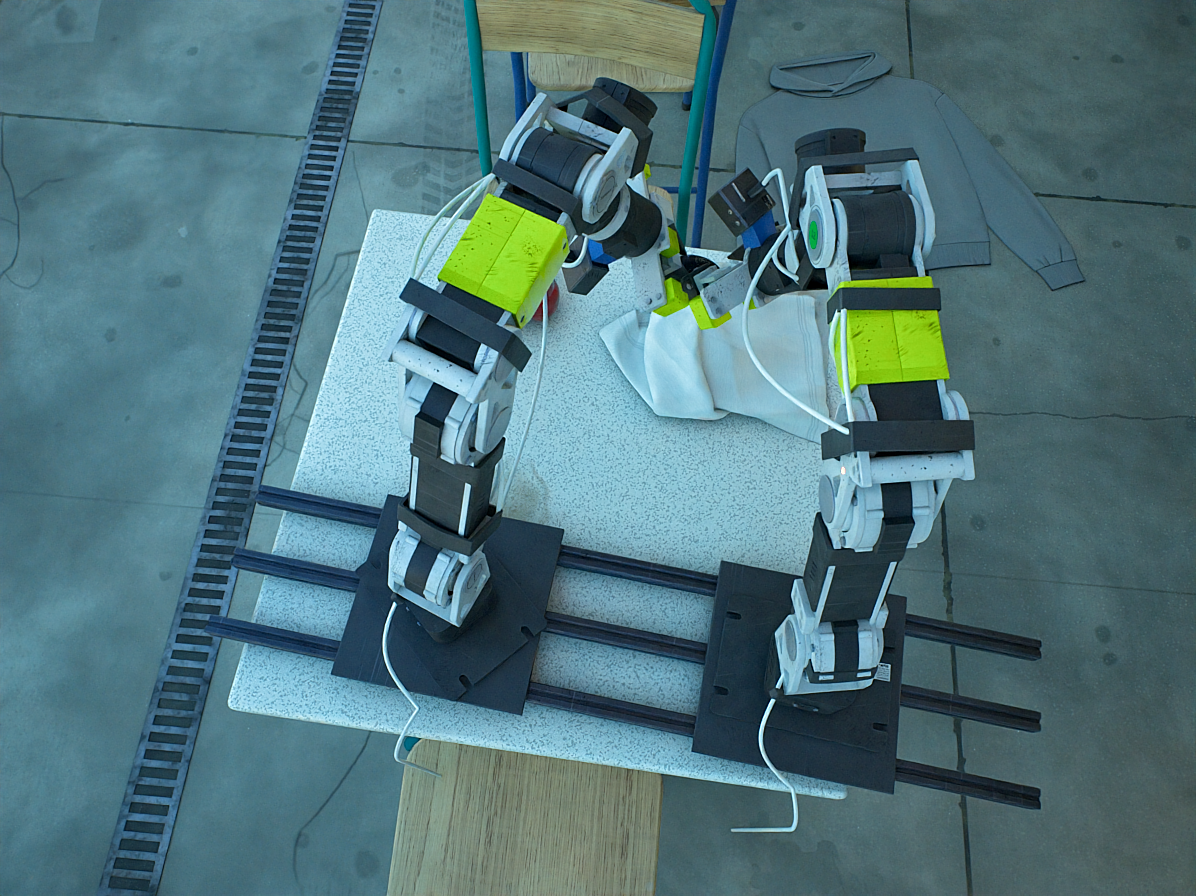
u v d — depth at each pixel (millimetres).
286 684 949
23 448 1848
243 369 1926
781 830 928
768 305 1122
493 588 957
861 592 752
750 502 1038
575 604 988
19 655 1683
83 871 1540
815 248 656
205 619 1712
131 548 1768
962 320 2005
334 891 1533
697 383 1060
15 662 1678
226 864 1548
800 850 1569
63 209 2090
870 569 729
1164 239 2101
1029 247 2077
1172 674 1700
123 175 2131
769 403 1069
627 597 992
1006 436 1893
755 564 1009
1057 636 1726
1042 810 1601
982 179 2155
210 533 1782
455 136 2193
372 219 1190
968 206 2118
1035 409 1919
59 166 2138
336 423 1071
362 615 953
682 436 1070
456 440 672
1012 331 1995
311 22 2337
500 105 2234
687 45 1332
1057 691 1684
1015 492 1843
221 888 1533
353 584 972
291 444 1862
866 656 784
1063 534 1808
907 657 1706
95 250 2046
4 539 1772
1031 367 1960
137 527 1786
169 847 1557
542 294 672
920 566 1777
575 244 843
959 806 1602
